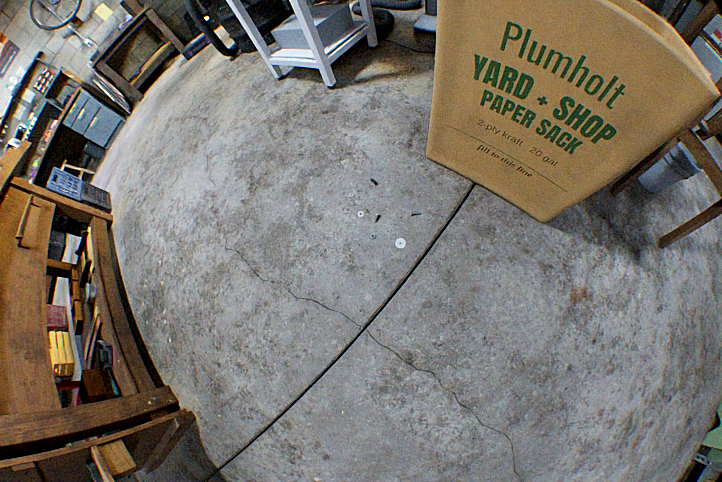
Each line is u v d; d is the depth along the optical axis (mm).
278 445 494
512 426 375
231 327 621
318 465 456
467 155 482
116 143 1504
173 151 974
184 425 518
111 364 528
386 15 790
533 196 432
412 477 395
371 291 555
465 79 300
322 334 556
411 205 585
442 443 411
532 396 385
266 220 681
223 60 1174
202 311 662
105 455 204
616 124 157
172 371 639
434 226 558
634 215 390
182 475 511
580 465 252
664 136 96
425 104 658
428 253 546
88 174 1747
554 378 379
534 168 363
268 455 489
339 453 457
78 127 1105
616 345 334
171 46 1506
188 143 944
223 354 606
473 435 397
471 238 528
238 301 636
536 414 365
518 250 490
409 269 547
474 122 377
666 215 331
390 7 880
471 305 490
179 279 724
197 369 615
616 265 389
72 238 1437
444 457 396
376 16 864
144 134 1231
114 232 1001
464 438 401
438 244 545
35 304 297
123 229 961
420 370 479
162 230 824
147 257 818
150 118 1295
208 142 886
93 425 252
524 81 228
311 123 744
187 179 857
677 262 283
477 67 263
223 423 546
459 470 372
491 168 462
